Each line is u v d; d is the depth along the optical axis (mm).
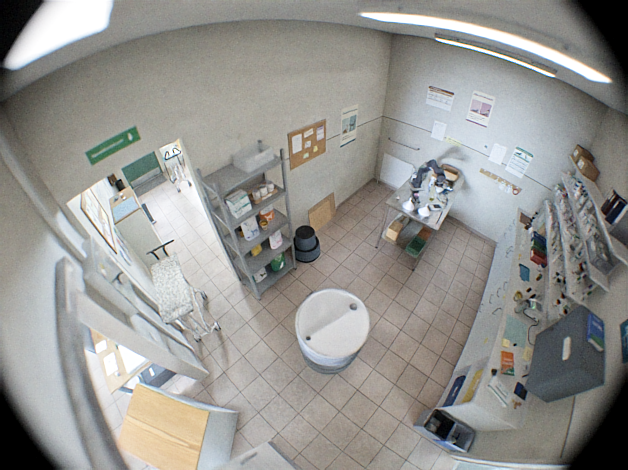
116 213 2553
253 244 2251
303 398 1996
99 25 282
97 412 349
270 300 2839
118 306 1139
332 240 3553
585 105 1328
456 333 2380
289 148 2447
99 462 237
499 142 2528
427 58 2583
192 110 1461
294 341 2456
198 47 1212
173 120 1389
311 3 889
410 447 1542
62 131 810
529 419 874
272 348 2393
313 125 2546
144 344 1260
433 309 2650
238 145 1954
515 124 2218
